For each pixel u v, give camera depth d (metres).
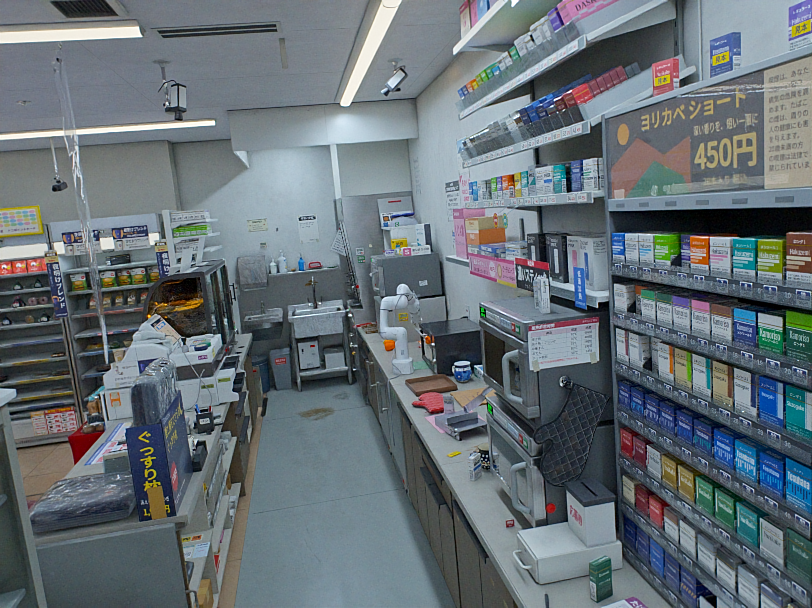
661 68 1.412
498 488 2.212
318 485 4.186
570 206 2.477
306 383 6.780
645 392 1.537
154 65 3.309
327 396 6.220
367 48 3.219
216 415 3.130
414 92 4.797
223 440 3.871
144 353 3.395
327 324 6.407
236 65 3.470
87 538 2.130
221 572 3.068
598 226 2.268
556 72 2.460
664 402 1.455
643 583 1.608
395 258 4.675
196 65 3.390
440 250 4.811
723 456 1.254
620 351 1.619
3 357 5.778
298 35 3.011
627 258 1.530
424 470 2.939
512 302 2.048
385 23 2.803
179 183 6.392
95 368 5.818
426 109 4.720
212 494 2.968
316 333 6.399
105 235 5.376
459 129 3.903
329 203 6.687
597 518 1.650
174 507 2.183
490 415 2.152
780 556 1.128
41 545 2.112
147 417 2.141
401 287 3.928
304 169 6.594
